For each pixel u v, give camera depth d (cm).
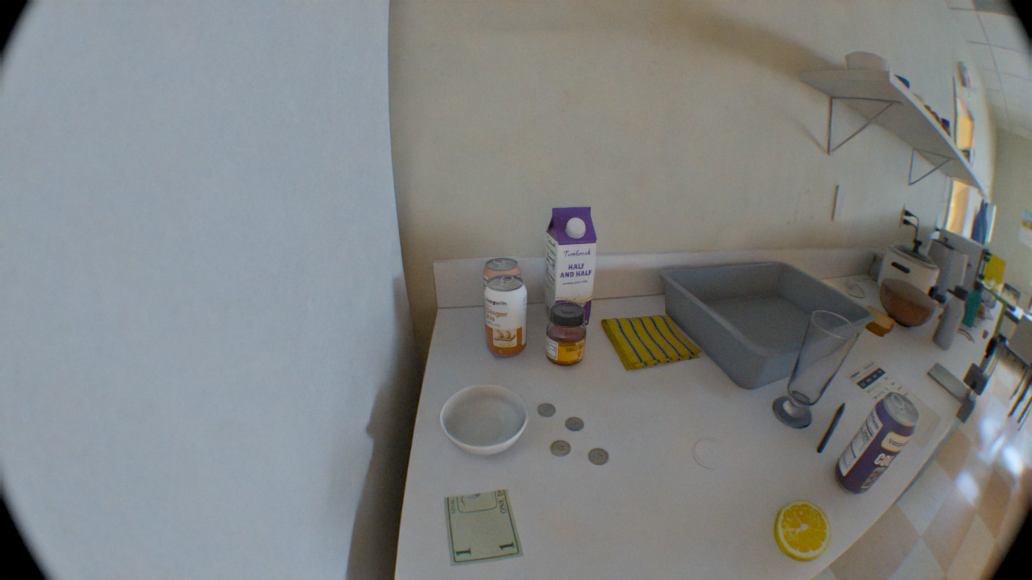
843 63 52.8
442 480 30.5
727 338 43.3
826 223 72.6
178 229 10.3
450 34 48.2
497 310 47.4
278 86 17.6
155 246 8.8
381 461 36.1
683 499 26.7
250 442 14.0
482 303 67.2
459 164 57.9
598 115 56.9
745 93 56.6
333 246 29.5
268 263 18.6
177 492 7.3
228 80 12.2
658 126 58.6
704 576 18.3
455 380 46.2
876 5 41.9
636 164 61.3
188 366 10.4
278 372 18.6
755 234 70.8
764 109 58.3
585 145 59.0
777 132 60.7
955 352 31.9
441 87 52.0
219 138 12.6
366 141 38.3
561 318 46.5
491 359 51.0
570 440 35.9
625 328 56.7
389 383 44.7
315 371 24.0
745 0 47.2
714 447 32.3
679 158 61.6
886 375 35.3
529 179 60.5
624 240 67.4
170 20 6.3
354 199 35.2
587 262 54.9
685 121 58.5
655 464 31.5
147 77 6.3
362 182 37.7
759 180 65.2
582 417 39.3
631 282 69.3
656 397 41.7
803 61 53.2
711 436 34.0
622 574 20.2
